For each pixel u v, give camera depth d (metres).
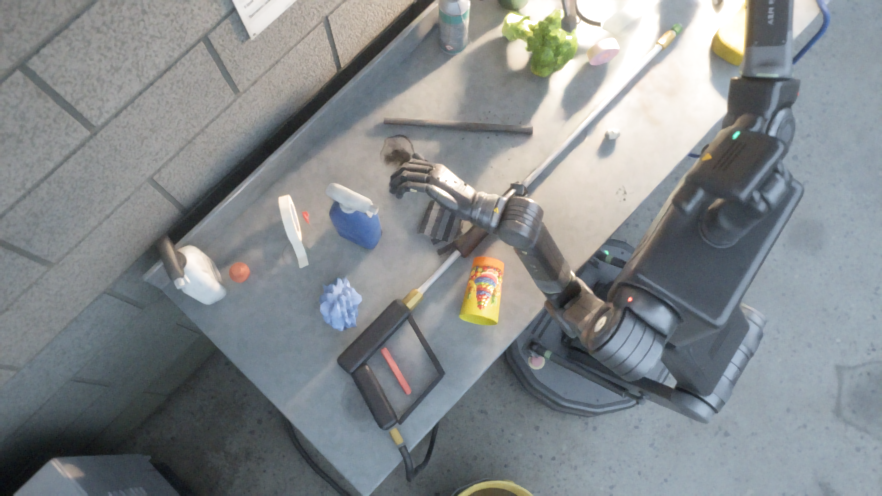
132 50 1.147
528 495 2.173
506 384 2.474
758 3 1.275
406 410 1.609
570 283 1.530
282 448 2.426
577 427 2.447
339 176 1.719
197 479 2.404
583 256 1.683
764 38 1.288
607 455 2.429
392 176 1.418
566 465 2.421
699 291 1.224
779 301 2.539
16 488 2.022
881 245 2.582
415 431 1.600
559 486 2.407
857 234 2.590
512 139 1.740
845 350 2.505
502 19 1.805
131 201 1.448
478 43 1.791
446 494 2.400
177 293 1.659
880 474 2.422
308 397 1.613
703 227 1.236
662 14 1.810
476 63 1.780
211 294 1.589
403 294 1.662
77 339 1.681
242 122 1.557
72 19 1.018
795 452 2.435
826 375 2.487
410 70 1.775
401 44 1.705
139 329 1.899
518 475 2.413
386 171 1.722
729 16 1.754
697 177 1.073
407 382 1.622
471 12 1.808
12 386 1.607
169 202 1.564
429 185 1.364
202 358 2.437
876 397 2.473
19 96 1.039
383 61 1.696
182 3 1.158
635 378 1.258
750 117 1.109
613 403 2.217
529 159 1.730
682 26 1.804
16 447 1.839
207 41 1.279
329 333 1.643
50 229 1.311
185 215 1.661
